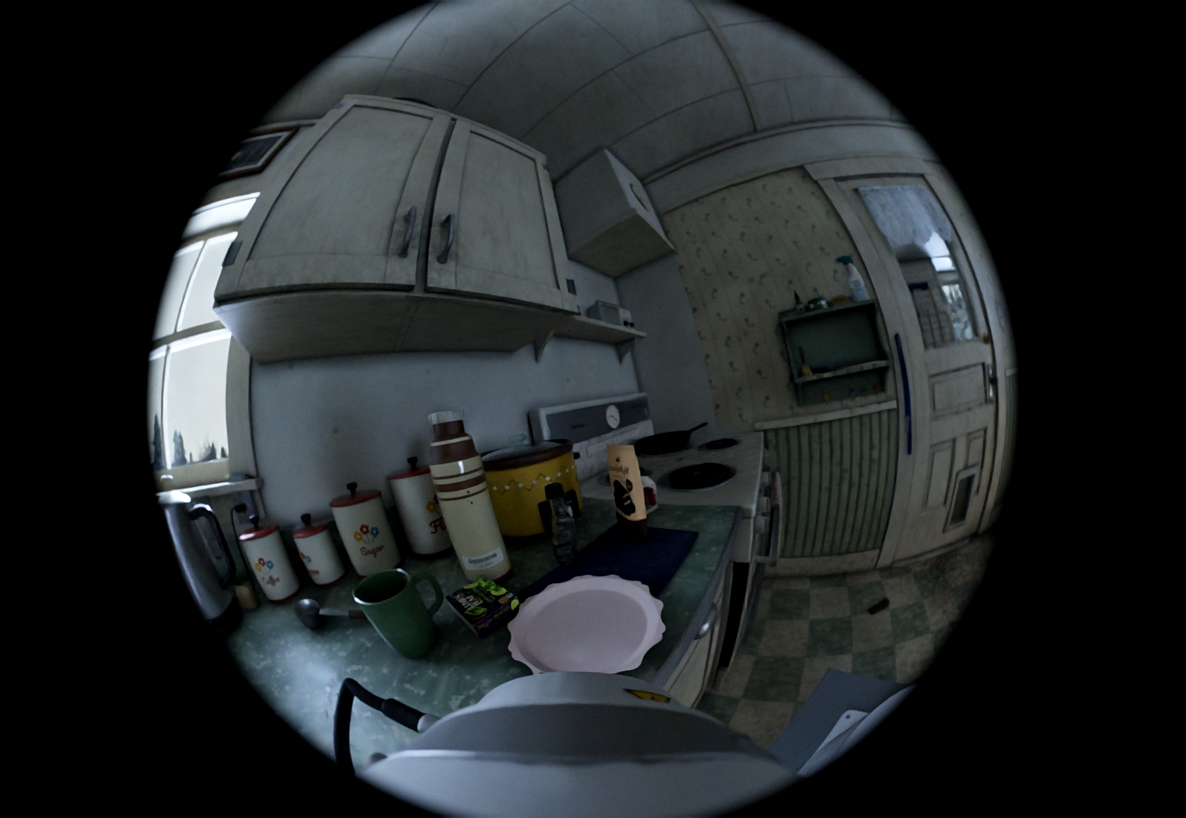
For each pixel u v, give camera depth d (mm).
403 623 149
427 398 593
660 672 130
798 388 810
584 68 347
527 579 326
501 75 324
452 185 356
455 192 363
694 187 985
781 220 743
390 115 184
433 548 399
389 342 462
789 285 817
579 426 900
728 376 1099
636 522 370
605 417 1018
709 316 1117
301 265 159
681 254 1145
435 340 546
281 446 273
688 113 583
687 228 1085
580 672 55
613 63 316
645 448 1061
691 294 1157
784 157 571
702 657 346
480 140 414
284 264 134
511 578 330
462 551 301
